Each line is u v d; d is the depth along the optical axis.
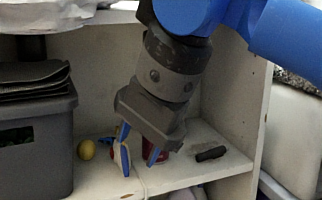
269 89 0.596
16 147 0.449
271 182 0.660
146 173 0.592
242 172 0.637
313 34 0.295
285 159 0.639
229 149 0.688
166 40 0.353
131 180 0.569
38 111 0.435
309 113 0.571
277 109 0.648
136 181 0.567
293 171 0.621
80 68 0.680
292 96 0.609
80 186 0.548
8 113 0.419
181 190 0.709
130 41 0.708
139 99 0.426
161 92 0.383
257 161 0.642
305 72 0.313
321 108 0.558
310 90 0.569
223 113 0.733
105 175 0.581
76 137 0.716
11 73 0.485
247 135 0.653
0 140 0.475
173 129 0.435
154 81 0.380
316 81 0.313
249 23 0.368
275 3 0.306
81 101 0.703
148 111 0.426
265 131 0.689
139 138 0.722
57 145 0.475
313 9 0.305
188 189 0.714
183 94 0.391
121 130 0.483
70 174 0.509
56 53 0.650
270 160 0.682
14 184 0.467
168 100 0.390
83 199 0.516
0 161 0.446
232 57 0.677
